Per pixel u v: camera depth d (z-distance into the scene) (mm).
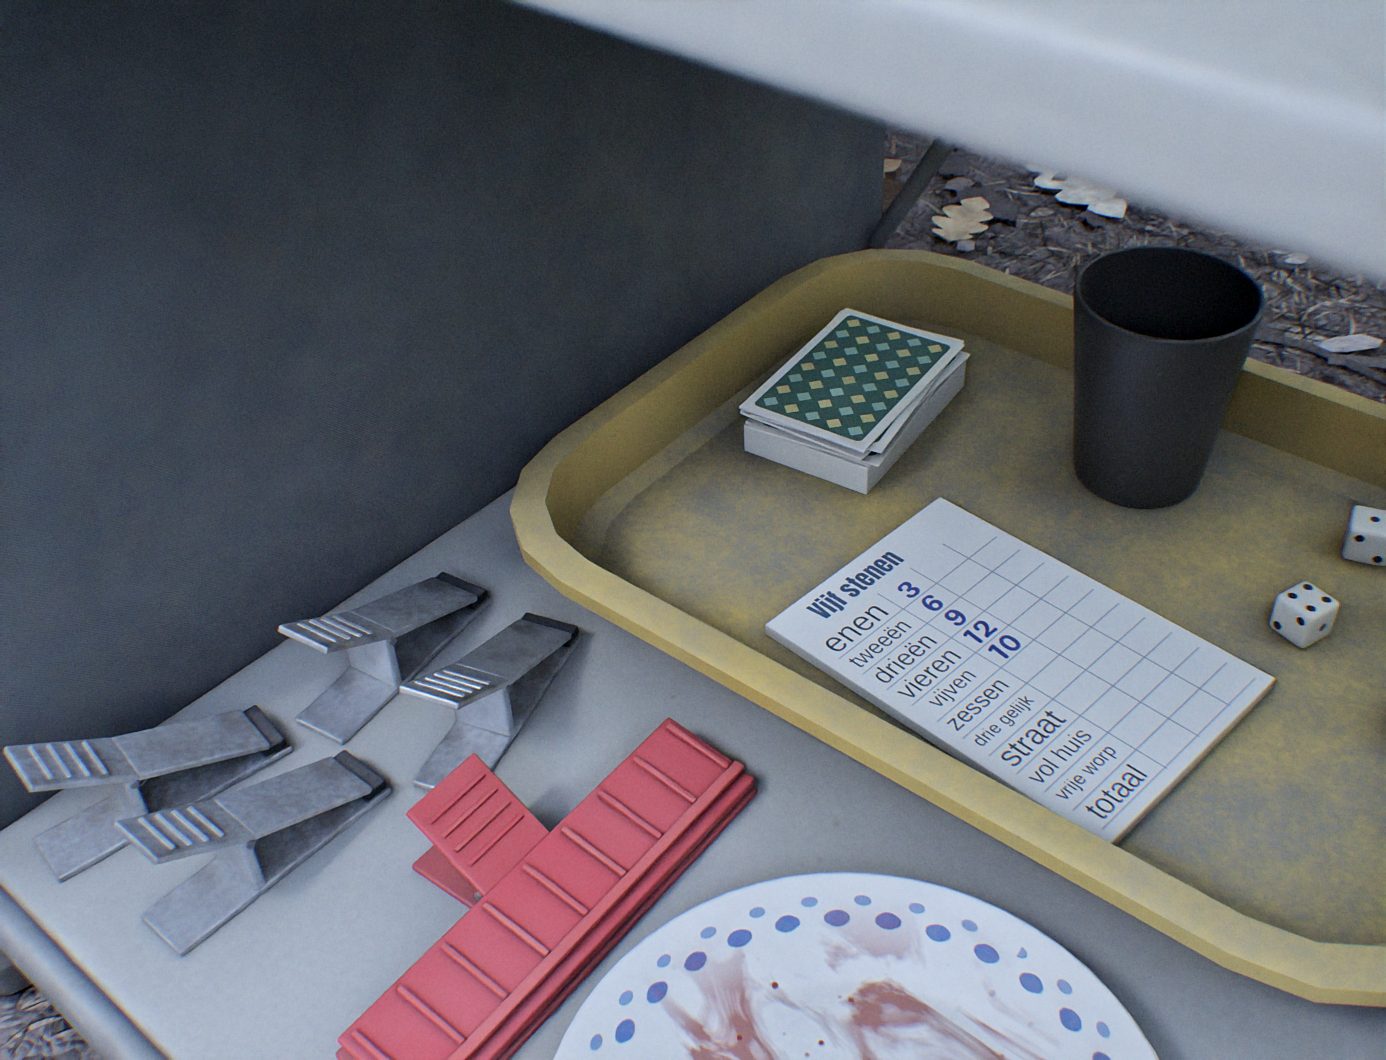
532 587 594
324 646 511
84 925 483
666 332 689
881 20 88
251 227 503
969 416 658
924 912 457
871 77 90
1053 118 83
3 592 486
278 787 498
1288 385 613
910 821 499
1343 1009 441
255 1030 452
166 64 456
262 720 536
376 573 609
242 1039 450
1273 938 419
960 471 630
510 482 649
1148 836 486
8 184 434
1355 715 520
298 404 547
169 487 520
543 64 567
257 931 478
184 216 483
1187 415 570
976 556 582
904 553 585
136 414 500
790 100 687
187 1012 457
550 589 593
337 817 508
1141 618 552
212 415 522
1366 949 415
